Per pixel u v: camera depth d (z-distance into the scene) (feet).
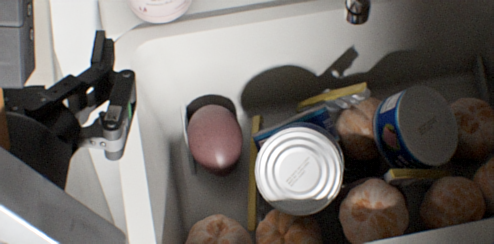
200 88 3.418
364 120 3.298
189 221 3.352
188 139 3.365
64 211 1.585
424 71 3.573
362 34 3.363
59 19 3.586
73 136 1.893
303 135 3.071
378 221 2.999
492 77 3.598
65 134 1.879
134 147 3.012
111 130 1.885
